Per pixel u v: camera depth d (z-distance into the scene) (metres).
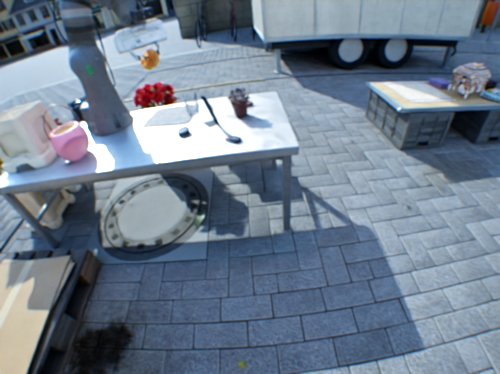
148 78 3.978
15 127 0.891
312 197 1.423
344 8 2.660
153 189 1.629
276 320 0.928
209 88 3.078
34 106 0.966
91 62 0.952
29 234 1.410
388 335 0.820
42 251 1.106
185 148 0.971
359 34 2.864
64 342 0.837
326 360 0.788
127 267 1.174
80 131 0.963
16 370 0.663
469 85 1.465
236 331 0.909
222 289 1.053
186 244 1.260
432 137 1.633
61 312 0.859
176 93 3.096
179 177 1.696
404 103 1.544
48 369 0.784
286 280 1.056
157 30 0.820
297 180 1.552
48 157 1.023
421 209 1.257
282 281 1.054
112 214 1.482
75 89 4.406
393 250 1.095
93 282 1.099
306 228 1.260
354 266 1.063
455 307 0.845
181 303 1.014
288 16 2.729
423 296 0.906
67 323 0.877
